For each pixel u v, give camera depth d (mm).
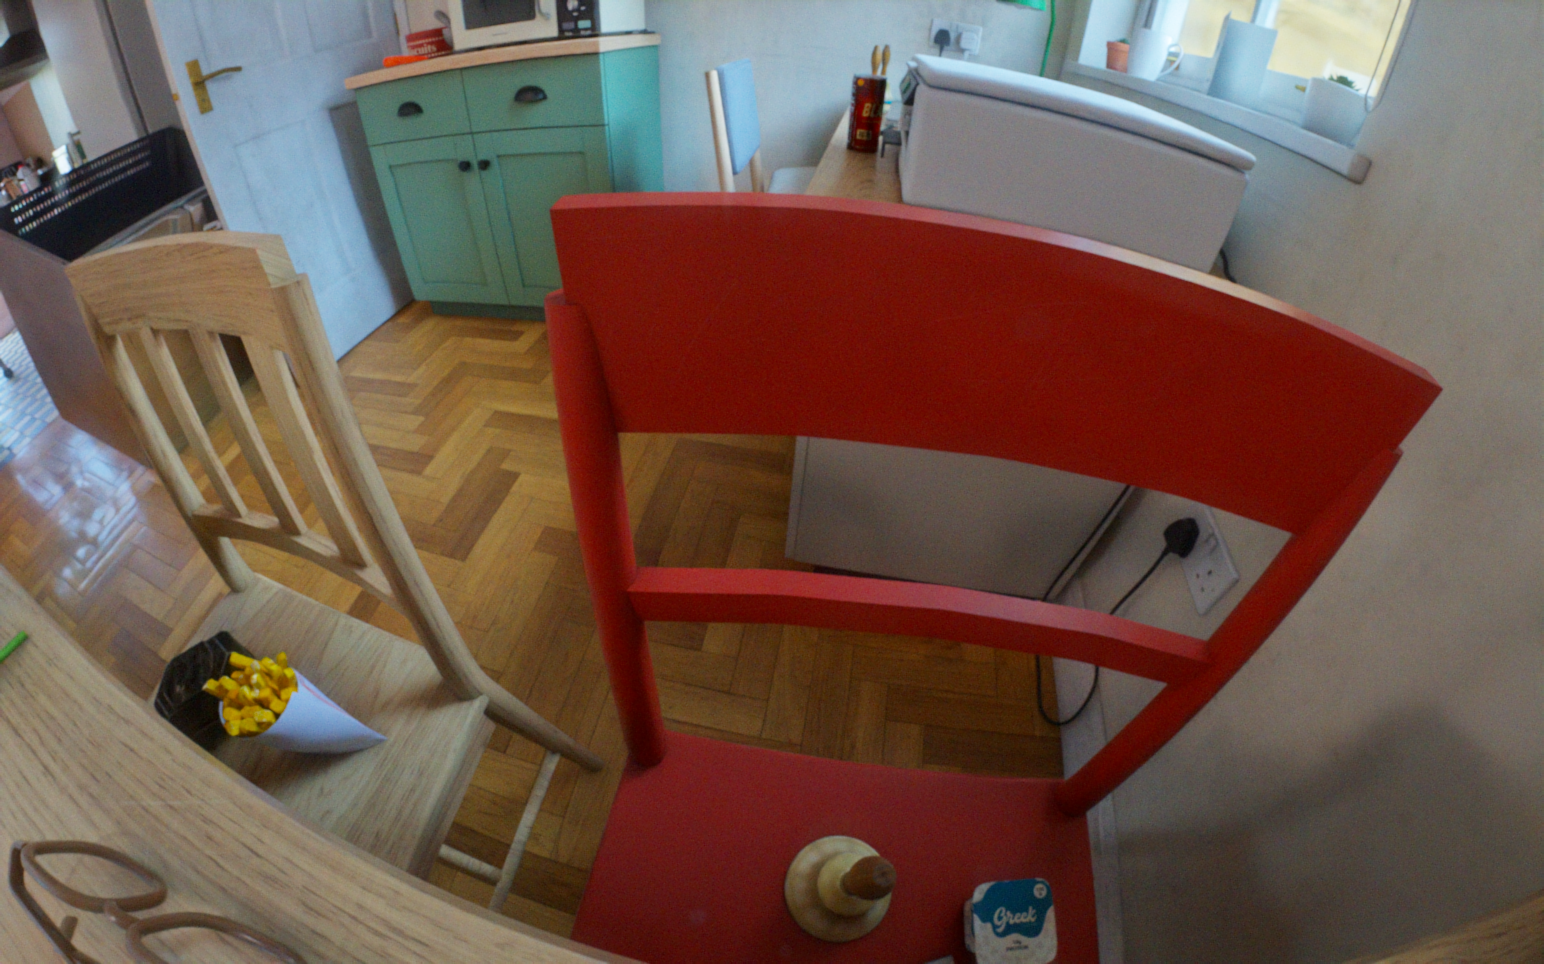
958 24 1222
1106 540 881
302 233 1320
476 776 766
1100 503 800
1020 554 918
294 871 111
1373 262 347
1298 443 182
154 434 351
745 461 1330
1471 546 237
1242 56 584
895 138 661
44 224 728
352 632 467
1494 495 221
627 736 385
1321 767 339
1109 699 760
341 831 333
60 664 132
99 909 64
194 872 100
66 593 825
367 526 306
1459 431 257
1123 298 171
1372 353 144
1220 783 468
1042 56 1234
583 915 324
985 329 192
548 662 930
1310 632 399
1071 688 874
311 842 119
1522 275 190
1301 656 404
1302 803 346
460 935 111
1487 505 227
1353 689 329
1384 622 312
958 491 839
